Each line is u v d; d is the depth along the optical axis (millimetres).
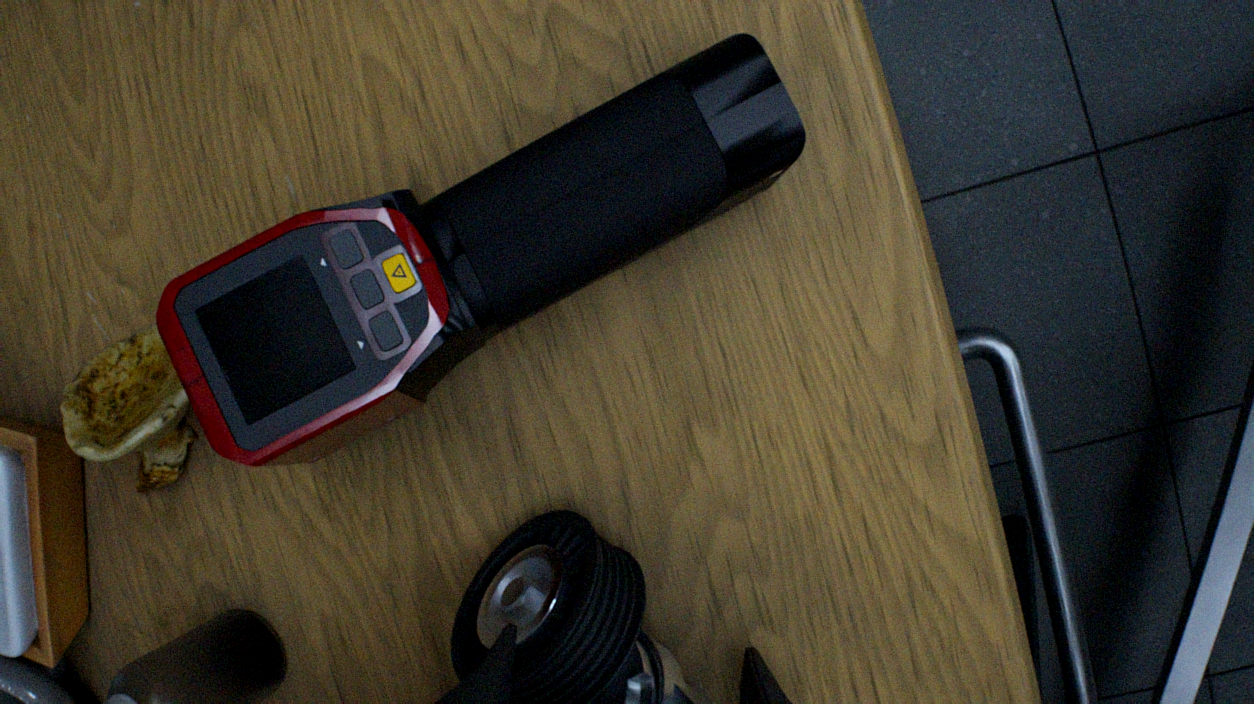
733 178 263
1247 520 943
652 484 329
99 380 368
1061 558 384
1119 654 1132
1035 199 1099
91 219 390
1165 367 1078
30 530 376
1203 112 1030
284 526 378
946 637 306
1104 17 1049
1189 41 1024
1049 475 383
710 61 262
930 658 308
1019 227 1109
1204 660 972
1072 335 1106
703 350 318
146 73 372
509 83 326
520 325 336
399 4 334
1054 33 1068
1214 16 1011
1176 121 1040
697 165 261
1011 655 300
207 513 389
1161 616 1111
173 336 240
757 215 307
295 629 383
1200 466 1078
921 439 301
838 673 318
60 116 389
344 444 303
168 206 376
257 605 388
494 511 348
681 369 321
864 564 311
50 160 394
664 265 318
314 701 386
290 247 246
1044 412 1126
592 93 318
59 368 407
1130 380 1092
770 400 313
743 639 326
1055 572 384
